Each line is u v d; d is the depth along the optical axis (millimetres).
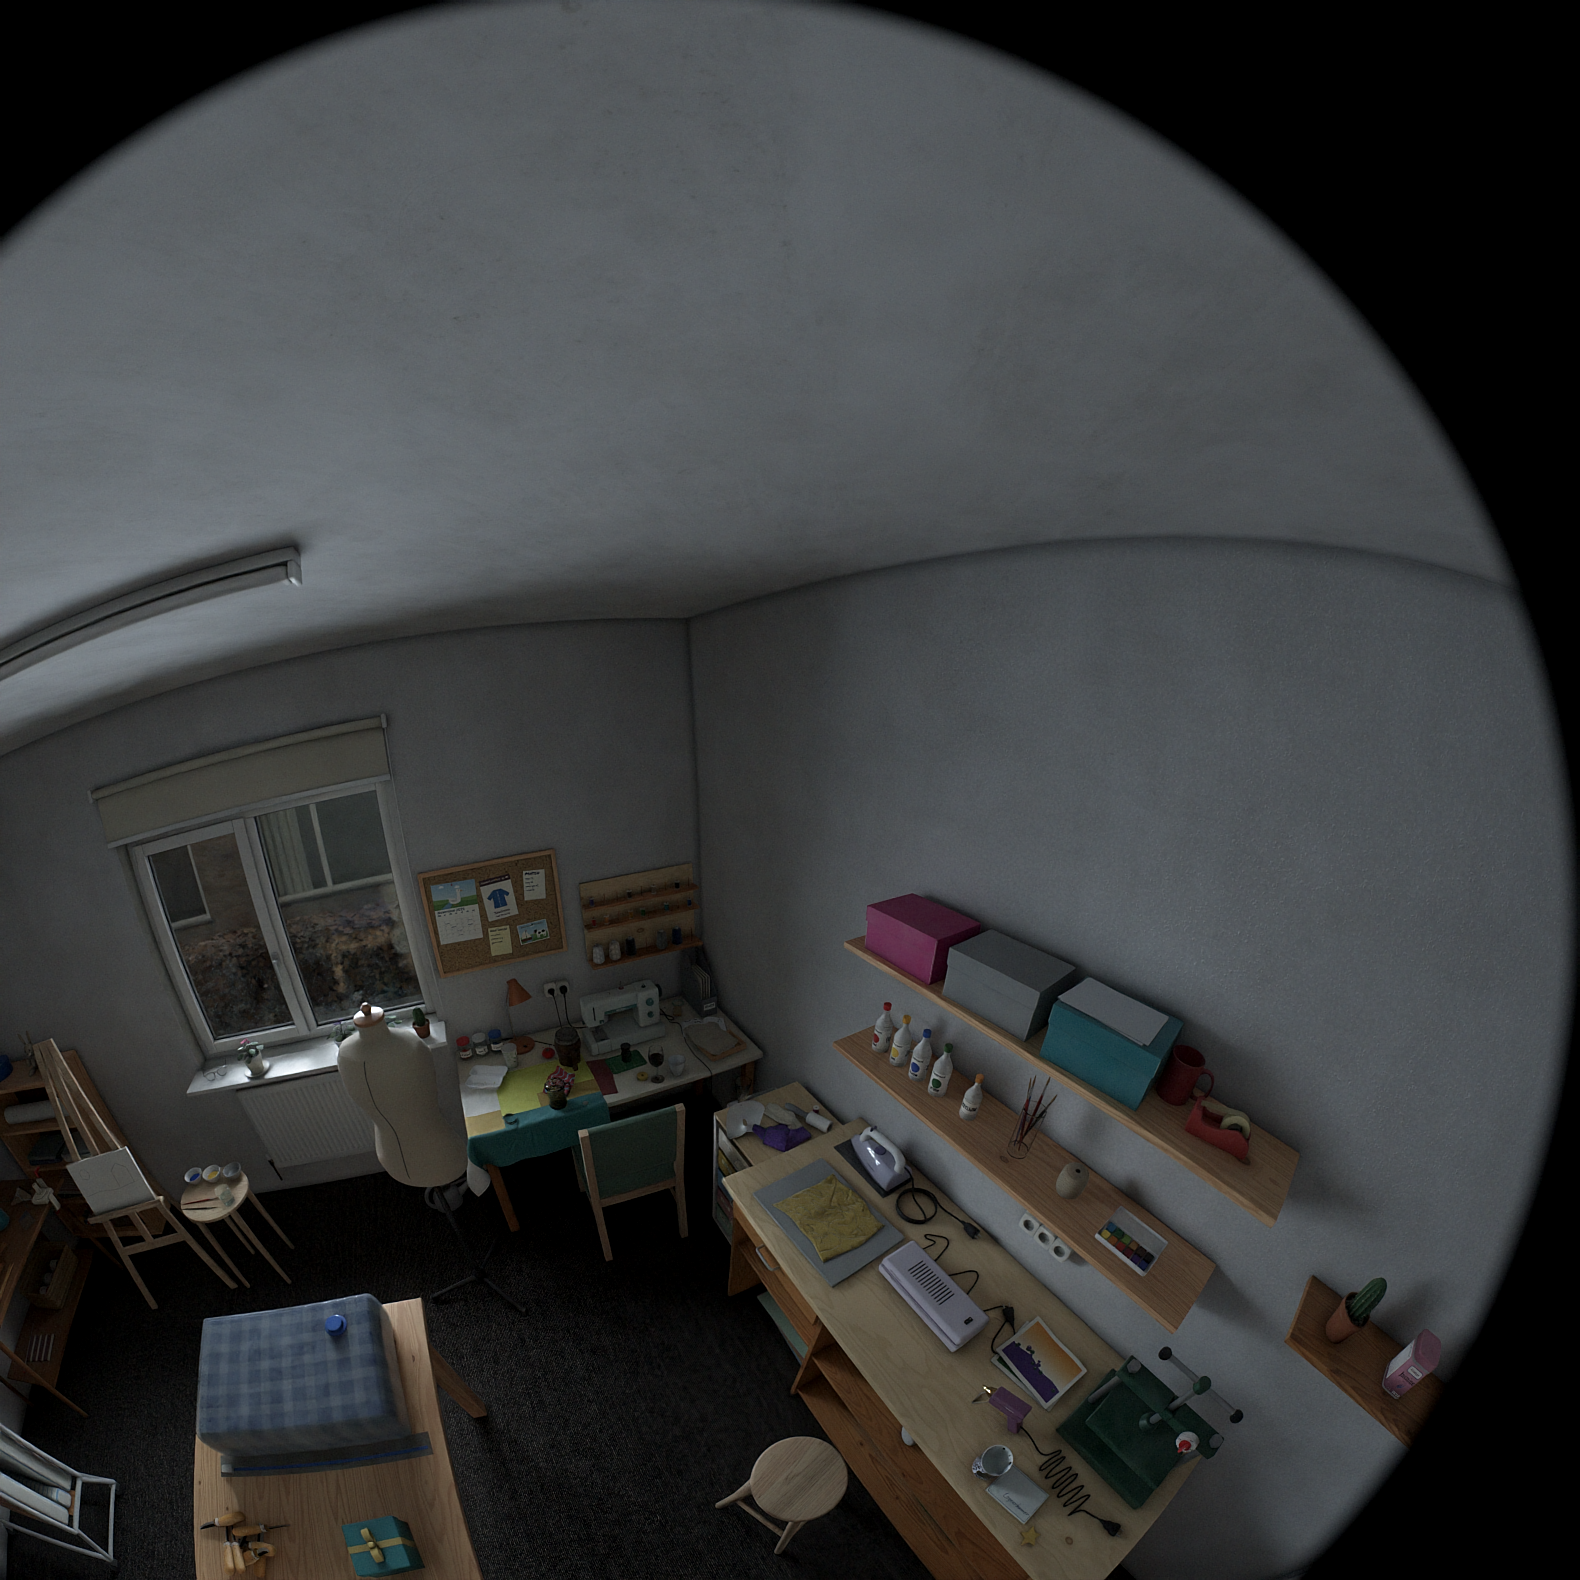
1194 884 727
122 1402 1071
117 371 149
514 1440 1443
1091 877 965
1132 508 514
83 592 501
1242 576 457
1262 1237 521
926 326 267
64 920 1692
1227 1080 666
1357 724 336
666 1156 2172
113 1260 1732
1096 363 227
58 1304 1213
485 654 2165
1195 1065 713
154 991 2004
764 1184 1705
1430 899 241
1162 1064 758
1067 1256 1015
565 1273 2234
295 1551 507
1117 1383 655
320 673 1920
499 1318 1990
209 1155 2354
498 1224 2509
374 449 476
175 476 352
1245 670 522
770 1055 2578
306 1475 722
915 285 213
